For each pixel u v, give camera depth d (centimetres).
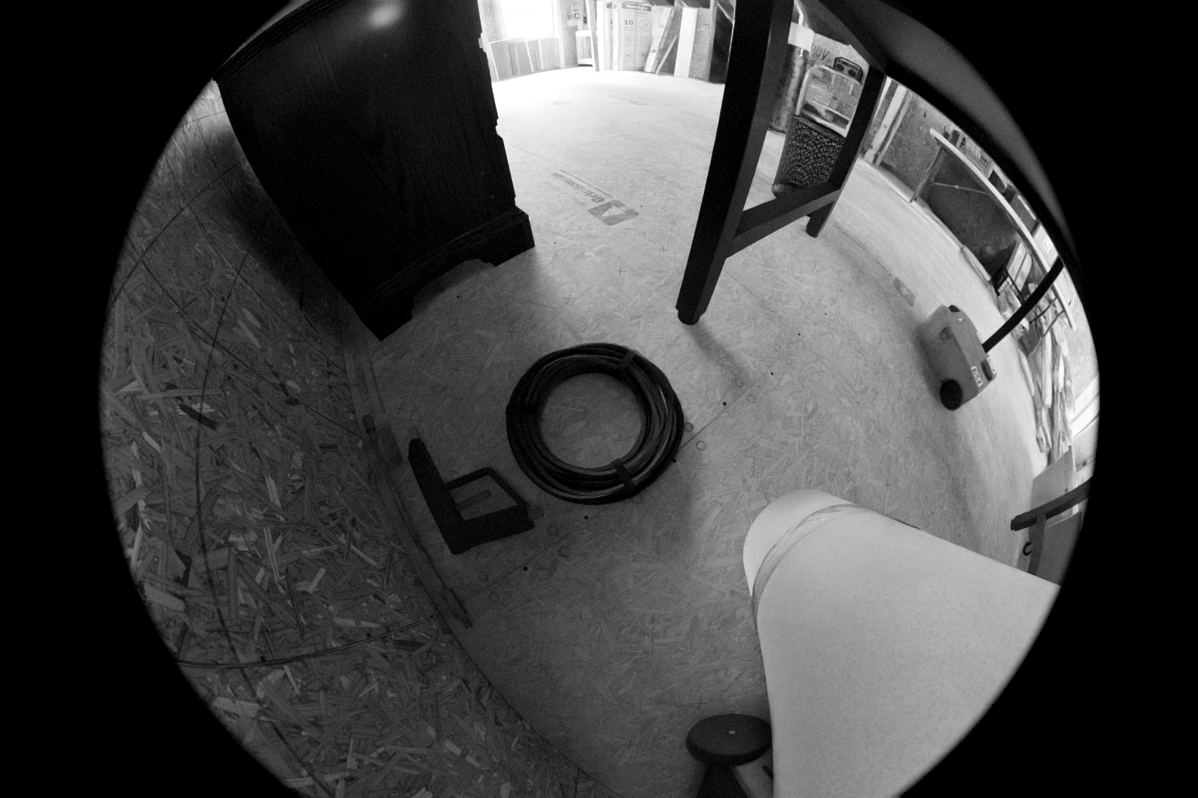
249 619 8.7
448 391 59.2
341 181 33.2
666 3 175.5
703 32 177.2
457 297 70.1
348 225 41.0
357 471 46.0
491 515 45.9
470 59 28.7
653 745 29.4
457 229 60.0
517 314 66.8
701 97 178.5
